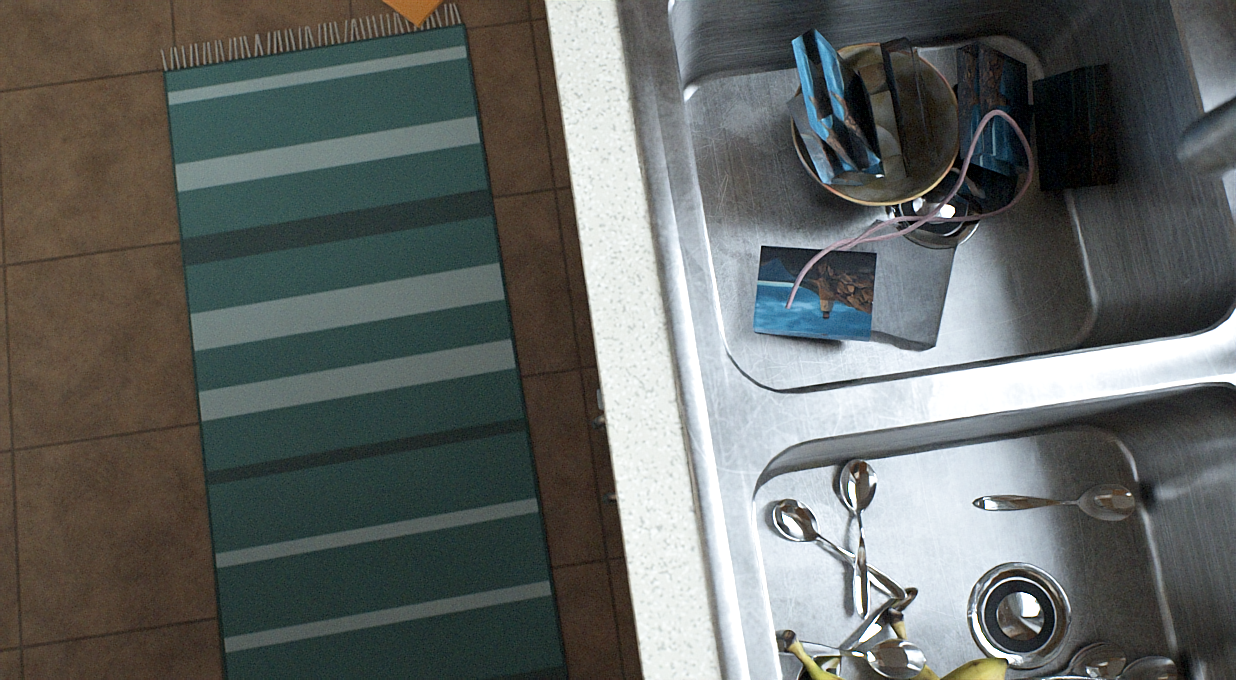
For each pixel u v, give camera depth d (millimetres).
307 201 1686
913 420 716
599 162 751
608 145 753
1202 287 779
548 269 1672
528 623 1570
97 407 1630
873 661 855
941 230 938
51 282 1665
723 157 950
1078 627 878
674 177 746
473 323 1651
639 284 735
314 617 1571
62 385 1636
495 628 1569
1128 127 846
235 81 1721
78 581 1584
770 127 955
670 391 721
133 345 1648
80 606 1576
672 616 695
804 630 877
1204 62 763
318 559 1586
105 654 1564
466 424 1623
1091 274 927
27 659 1563
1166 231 815
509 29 1745
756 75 964
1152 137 817
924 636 876
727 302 926
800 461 875
